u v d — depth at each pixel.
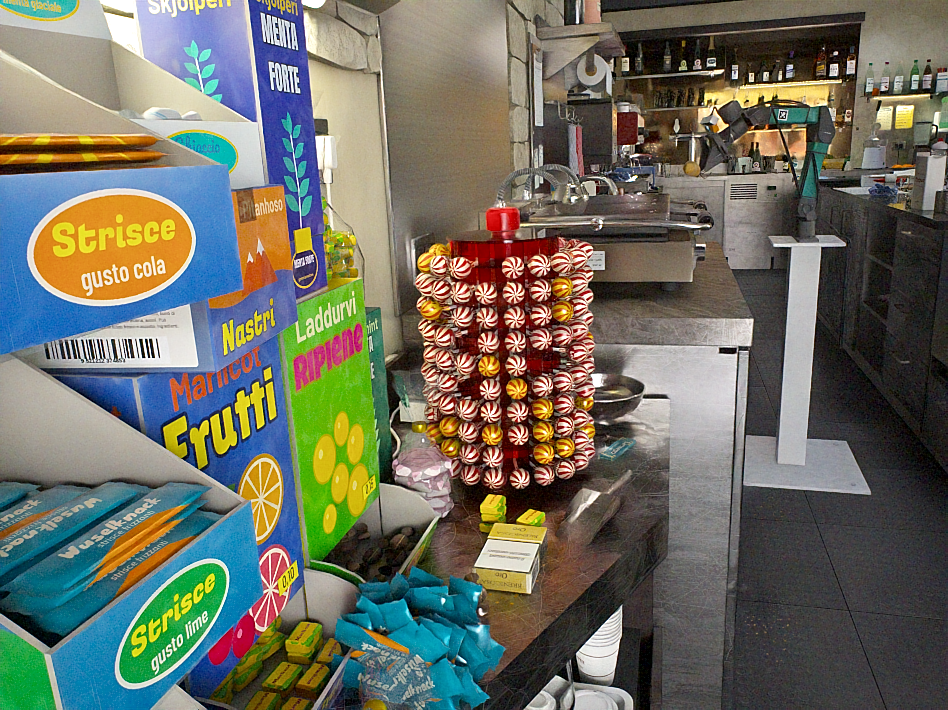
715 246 1.915
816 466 2.908
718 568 1.254
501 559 0.699
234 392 0.510
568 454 0.868
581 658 1.137
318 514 0.640
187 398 0.460
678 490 1.234
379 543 0.760
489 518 0.789
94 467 0.404
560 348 0.878
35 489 0.422
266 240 0.489
